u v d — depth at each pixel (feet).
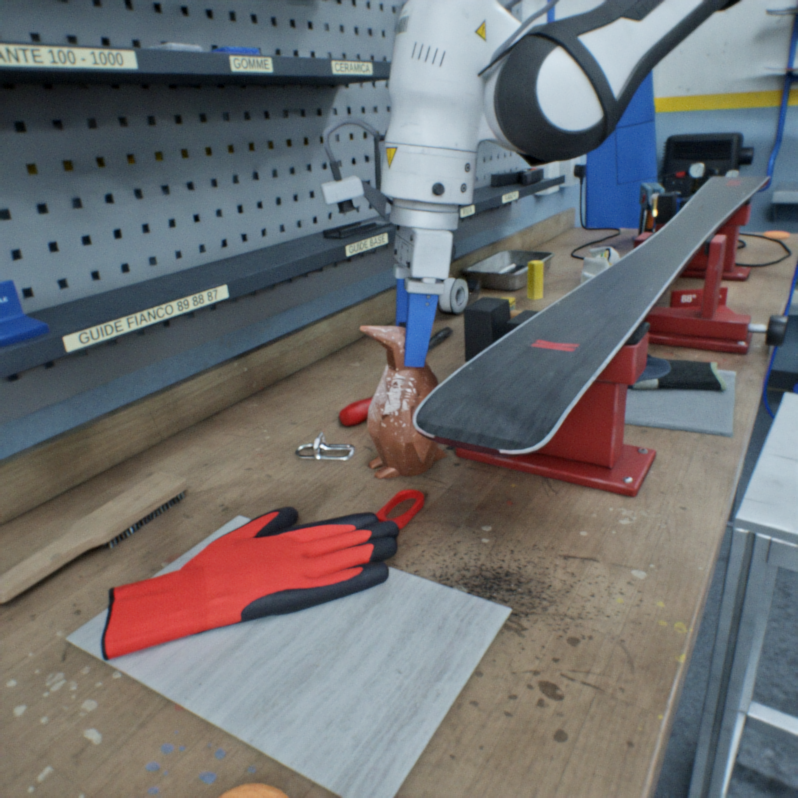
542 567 1.826
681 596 1.689
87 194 2.259
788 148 8.620
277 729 1.378
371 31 3.449
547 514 2.061
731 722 2.861
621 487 2.124
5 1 1.947
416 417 1.537
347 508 2.158
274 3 2.843
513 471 2.316
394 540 1.883
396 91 1.881
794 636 5.382
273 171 3.071
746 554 2.566
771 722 4.150
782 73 8.360
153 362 2.603
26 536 2.113
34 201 2.110
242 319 2.980
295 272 2.589
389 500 2.188
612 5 1.586
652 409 2.702
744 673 2.742
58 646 1.651
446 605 1.695
